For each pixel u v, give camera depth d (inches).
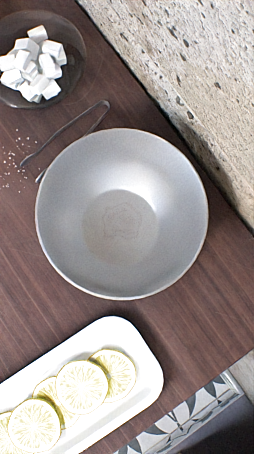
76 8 30.12
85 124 29.03
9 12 29.97
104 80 29.47
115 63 29.65
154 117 29.21
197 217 26.25
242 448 54.45
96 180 27.93
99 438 25.89
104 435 25.93
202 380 27.09
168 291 27.75
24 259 27.79
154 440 57.60
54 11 30.05
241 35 18.96
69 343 26.57
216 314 27.64
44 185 25.64
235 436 54.63
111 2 26.79
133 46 27.64
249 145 23.41
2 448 25.85
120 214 28.15
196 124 27.02
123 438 26.53
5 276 27.63
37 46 27.84
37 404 25.96
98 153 27.10
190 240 26.44
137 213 28.19
